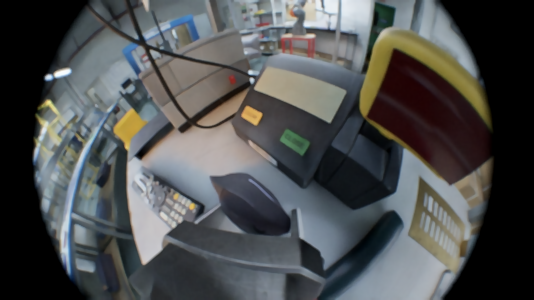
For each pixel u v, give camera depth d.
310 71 0.143
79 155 0.648
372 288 0.064
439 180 0.099
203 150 0.228
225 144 0.228
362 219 0.122
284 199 0.159
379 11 1.412
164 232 0.144
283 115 0.161
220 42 0.206
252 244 0.061
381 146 0.089
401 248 0.079
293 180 0.167
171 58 0.161
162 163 0.228
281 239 0.064
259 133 0.179
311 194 0.156
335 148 0.099
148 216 0.160
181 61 0.178
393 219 0.096
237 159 0.205
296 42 2.475
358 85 0.110
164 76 0.171
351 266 0.083
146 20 1.811
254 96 0.190
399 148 0.084
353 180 0.102
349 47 1.708
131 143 0.253
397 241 0.088
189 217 0.132
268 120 0.172
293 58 0.164
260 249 0.057
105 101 3.565
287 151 0.154
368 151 0.090
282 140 0.155
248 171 0.190
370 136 0.095
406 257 0.067
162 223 0.153
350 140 0.100
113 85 2.264
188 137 0.259
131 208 0.171
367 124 0.094
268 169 0.187
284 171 0.171
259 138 0.178
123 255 0.613
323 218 0.136
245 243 0.062
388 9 1.127
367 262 0.079
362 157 0.088
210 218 0.115
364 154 0.090
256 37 1.782
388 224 0.095
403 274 0.054
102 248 0.444
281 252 0.054
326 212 0.139
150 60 0.093
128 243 0.716
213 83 0.258
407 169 0.138
